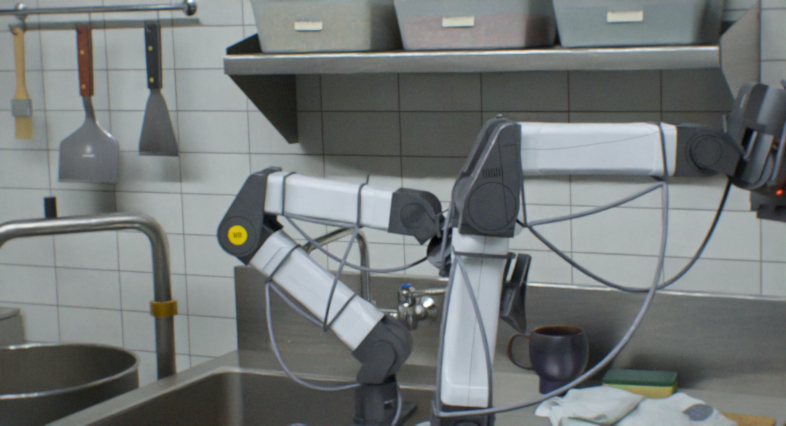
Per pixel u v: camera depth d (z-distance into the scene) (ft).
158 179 8.973
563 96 7.733
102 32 9.019
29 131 9.096
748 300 7.350
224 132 8.715
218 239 6.921
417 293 7.939
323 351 8.506
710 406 6.961
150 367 9.181
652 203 7.589
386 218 6.799
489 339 5.528
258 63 7.699
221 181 8.769
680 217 7.532
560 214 7.824
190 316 8.995
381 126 8.240
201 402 8.108
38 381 8.947
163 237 8.439
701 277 7.523
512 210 5.407
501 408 5.284
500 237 5.454
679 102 7.459
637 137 5.502
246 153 8.665
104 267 9.243
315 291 6.940
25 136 9.107
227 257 8.819
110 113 9.070
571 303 7.776
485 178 5.380
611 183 7.675
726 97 7.349
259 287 8.649
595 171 5.511
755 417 6.975
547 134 5.452
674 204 7.538
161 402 7.787
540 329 7.634
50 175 9.342
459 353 5.518
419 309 8.064
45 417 7.790
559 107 7.750
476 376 5.527
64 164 8.983
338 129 8.366
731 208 7.409
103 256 9.236
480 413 5.345
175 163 8.901
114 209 9.151
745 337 7.380
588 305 7.734
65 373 8.943
